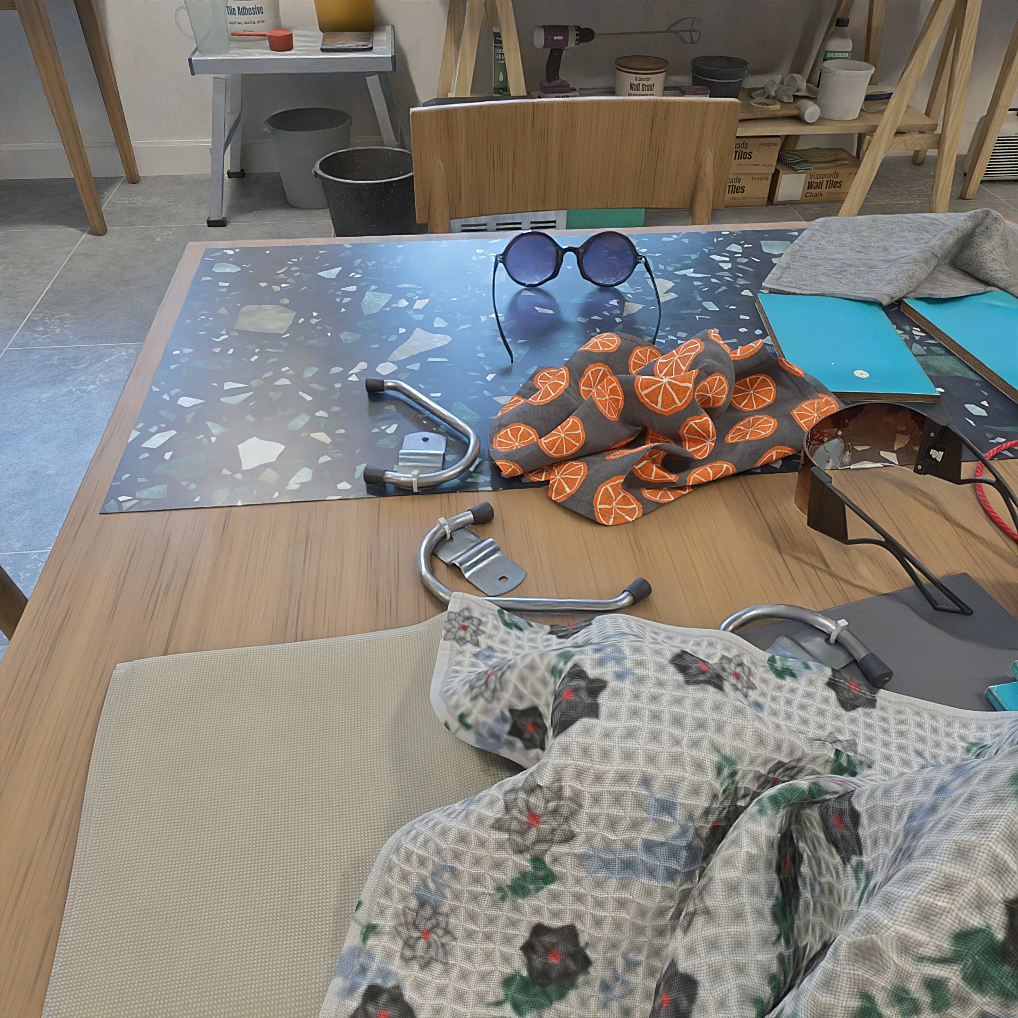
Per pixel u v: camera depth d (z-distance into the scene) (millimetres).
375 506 551
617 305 771
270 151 3171
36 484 1759
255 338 718
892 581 503
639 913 298
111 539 524
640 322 746
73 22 2855
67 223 2821
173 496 556
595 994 305
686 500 559
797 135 3262
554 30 2732
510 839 304
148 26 2886
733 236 895
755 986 259
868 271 800
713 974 262
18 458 1826
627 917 299
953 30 3056
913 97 3314
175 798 385
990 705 430
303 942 337
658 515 547
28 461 1818
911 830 231
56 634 465
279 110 3098
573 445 563
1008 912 199
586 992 305
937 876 206
